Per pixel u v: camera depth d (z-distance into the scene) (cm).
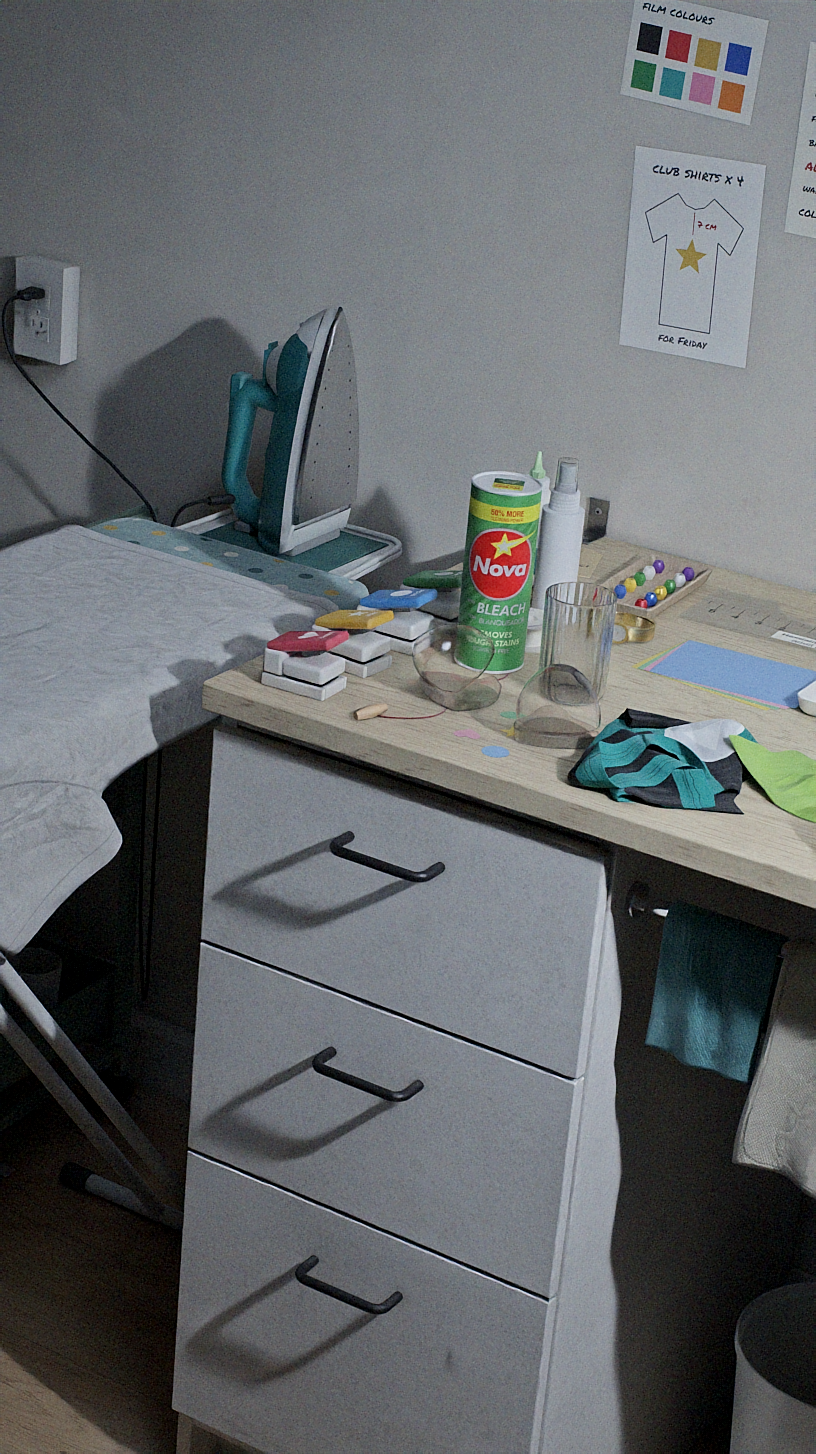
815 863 222.9
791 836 227.5
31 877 245.5
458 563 309.2
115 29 313.4
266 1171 263.3
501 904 239.2
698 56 276.0
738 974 234.1
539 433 298.7
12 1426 289.8
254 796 250.7
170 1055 353.1
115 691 253.4
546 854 235.1
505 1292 251.6
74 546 290.8
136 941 352.4
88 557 288.0
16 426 338.4
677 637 269.8
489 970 242.0
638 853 237.6
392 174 299.2
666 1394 284.1
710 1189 278.4
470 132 292.6
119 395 328.3
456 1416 259.2
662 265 284.8
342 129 301.0
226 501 304.0
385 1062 251.4
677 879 247.2
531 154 289.4
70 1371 299.4
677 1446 292.0
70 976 350.8
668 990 238.7
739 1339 270.7
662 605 274.2
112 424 330.2
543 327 294.6
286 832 249.9
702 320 284.1
